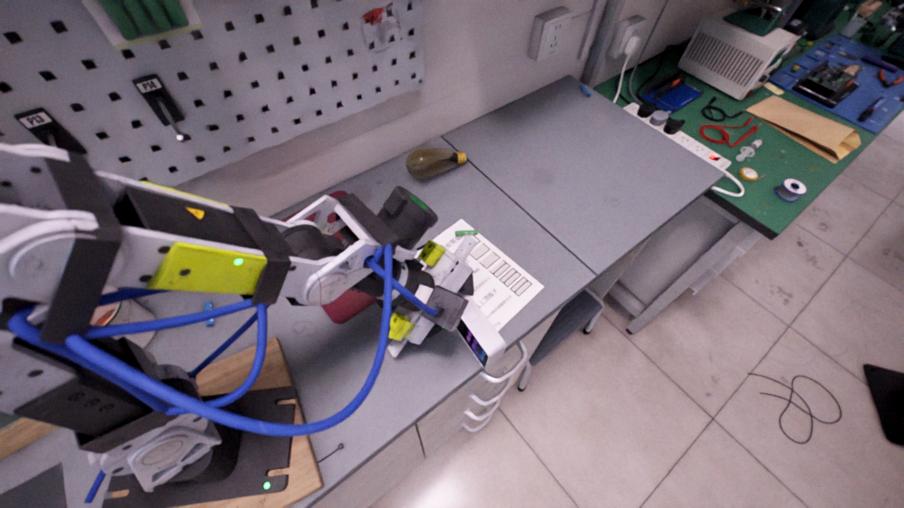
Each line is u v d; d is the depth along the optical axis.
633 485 1.242
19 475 0.479
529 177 0.808
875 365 1.505
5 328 0.193
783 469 1.286
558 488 1.229
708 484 1.252
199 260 0.246
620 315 1.582
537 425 1.332
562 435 1.317
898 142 2.301
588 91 0.974
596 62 1.020
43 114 0.407
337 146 0.715
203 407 0.227
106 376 0.245
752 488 1.251
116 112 0.449
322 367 0.568
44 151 0.210
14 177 0.205
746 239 1.097
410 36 0.625
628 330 1.536
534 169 0.822
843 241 1.852
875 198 2.026
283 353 0.574
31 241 0.176
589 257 0.699
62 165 0.211
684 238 1.149
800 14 1.497
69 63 0.396
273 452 0.479
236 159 0.582
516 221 0.740
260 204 0.695
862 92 1.198
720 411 1.383
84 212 0.193
